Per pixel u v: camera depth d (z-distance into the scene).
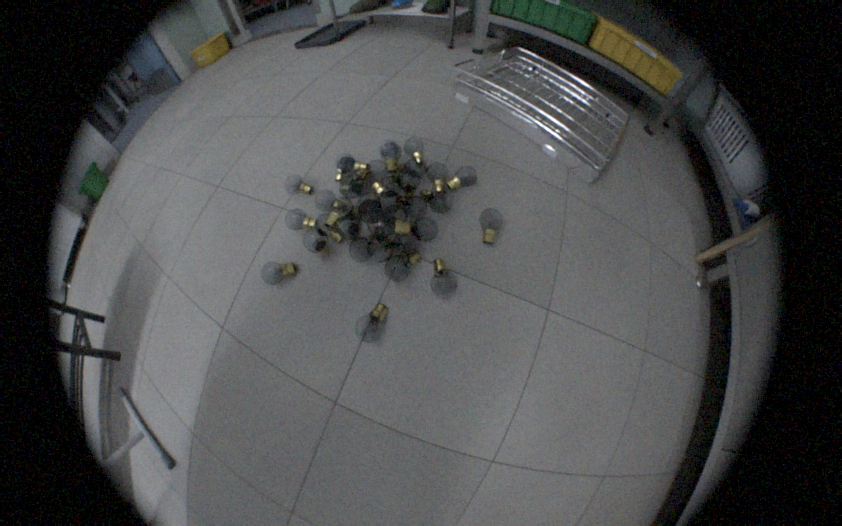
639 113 0.661
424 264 0.444
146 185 0.578
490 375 0.384
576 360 0.384
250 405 0.365
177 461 0.298
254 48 0.938
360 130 0.554
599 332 0.397
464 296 0.425
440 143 0.535
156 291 0.435
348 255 0.451
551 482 0.312
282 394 0.375
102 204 0.615
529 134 0.528
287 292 0.431
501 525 0.288
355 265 0.445
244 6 1.415
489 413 0.364
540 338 0.401
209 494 0.282
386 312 0.419
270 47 0.888
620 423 0.335
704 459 0.232
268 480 0.317
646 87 0.447
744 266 0.213
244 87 0.714
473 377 0.384
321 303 0.425
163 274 0.450
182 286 0.438
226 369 0.384
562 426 0.348
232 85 0.746
